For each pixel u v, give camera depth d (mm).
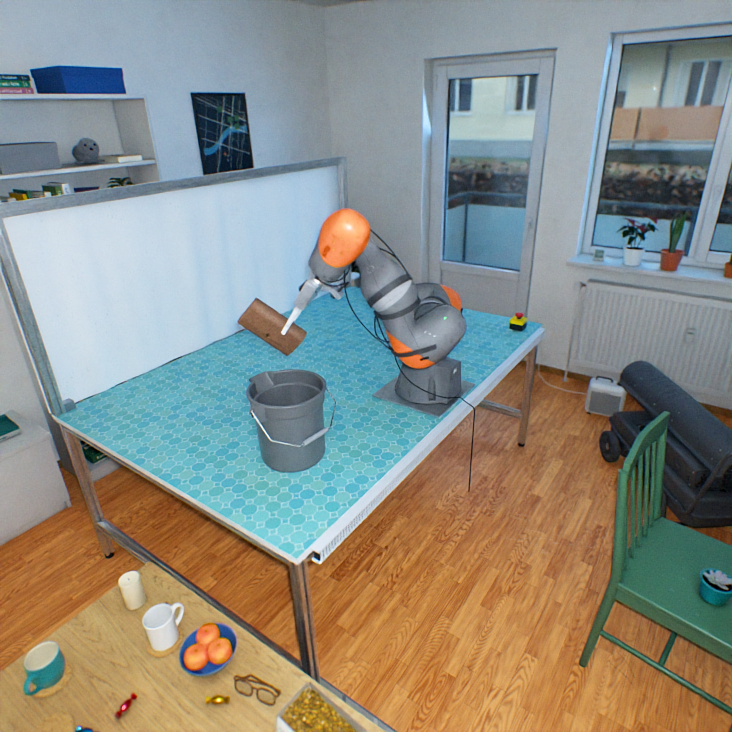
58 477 2562
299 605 1468
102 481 2852
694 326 3099
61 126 2545
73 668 1419
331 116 4118
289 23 3585
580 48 2991
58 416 2016
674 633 1724
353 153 4128
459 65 3506
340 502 1532
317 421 1635
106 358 2173
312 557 1423
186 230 2340
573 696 1753
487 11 3197
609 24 2872
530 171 3498
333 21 3807
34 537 2485
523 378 3787
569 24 2979
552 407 3416
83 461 2139
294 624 2027
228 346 2574
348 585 2185
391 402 2039
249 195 2592
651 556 1707
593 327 3443
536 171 3475
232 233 2567
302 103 3854
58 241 1917
